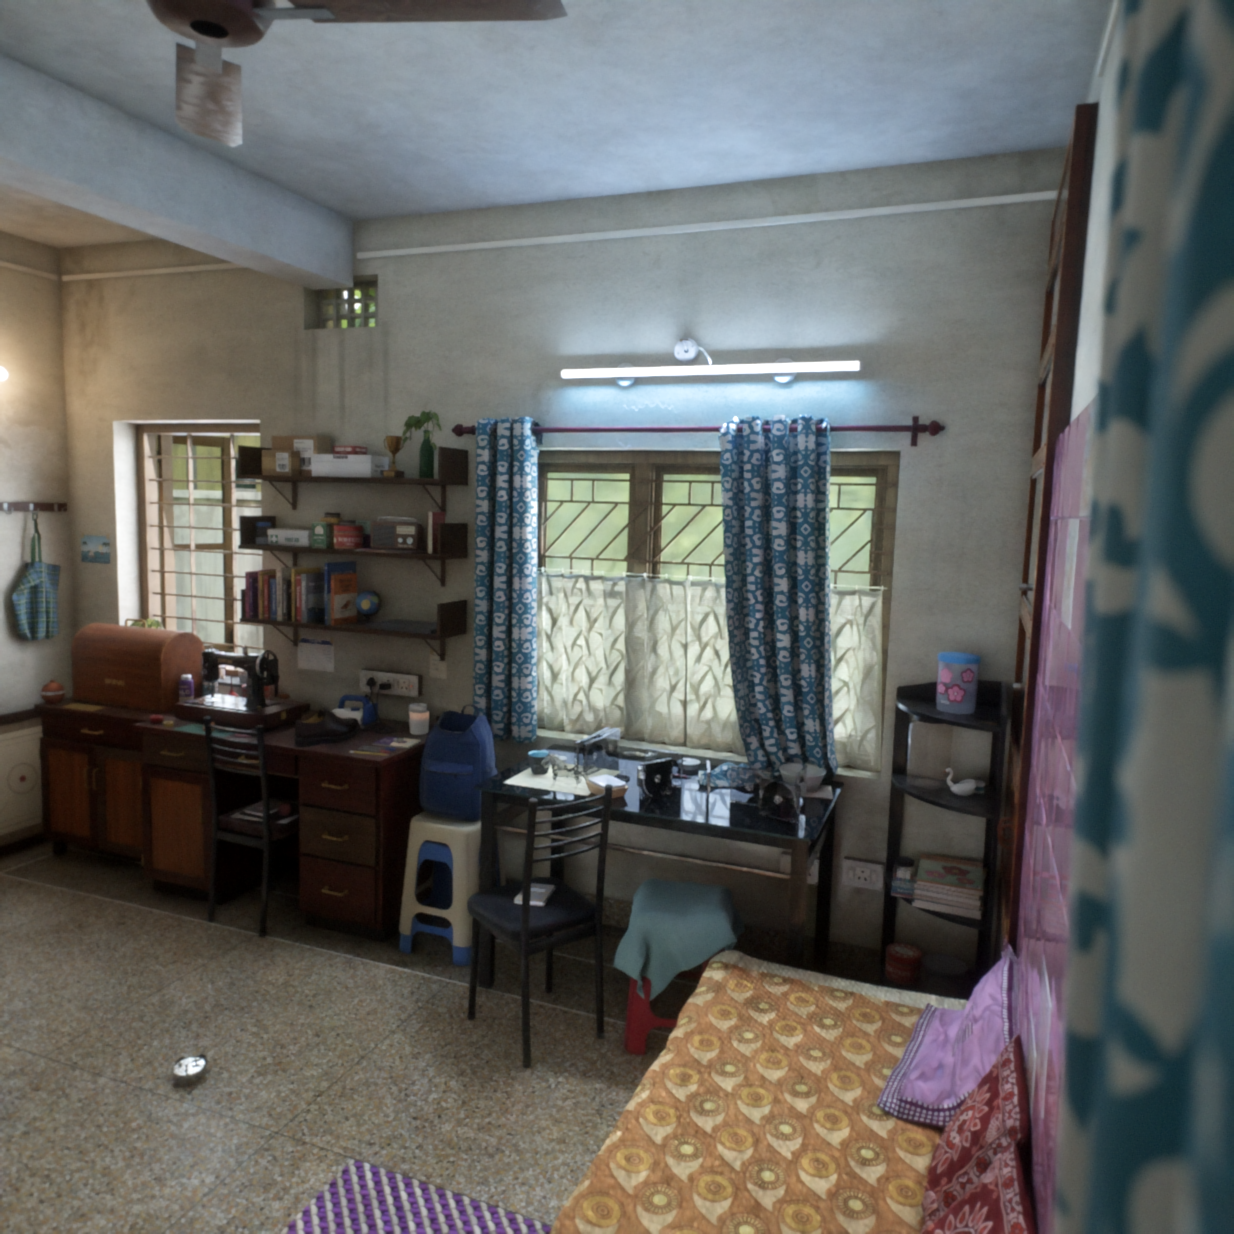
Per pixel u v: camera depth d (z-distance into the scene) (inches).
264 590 163.77
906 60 98.53
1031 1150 67.68
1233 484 4.26
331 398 165.11
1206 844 4.39
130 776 167.54
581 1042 120.32
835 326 132.47
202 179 129.95
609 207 143.09
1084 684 9.23
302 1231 88.22
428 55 100.34
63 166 111.06
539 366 149.83
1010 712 128.70
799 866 114.25
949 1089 85.79
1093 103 89.37
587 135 120.32
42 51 102.97
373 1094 108.81
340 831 144.44
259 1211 90.91
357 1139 101.21
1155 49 6.85
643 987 117.54
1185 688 4.52
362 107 114.07
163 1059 114.65
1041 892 72.88
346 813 143.99
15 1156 97.80
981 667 129.52
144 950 141.62
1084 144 89.89
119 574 188.07
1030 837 88.40
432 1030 122.11
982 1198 64.56
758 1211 73.38
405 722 164.12
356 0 59.18
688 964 115.55
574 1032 122.54
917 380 129.13
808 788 129.91
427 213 154.69
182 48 67.52
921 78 102.46
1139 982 4.81
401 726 161.13
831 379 133.33
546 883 128.28
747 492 133.09
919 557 131.16
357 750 144.96
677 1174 77.09
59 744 173.01
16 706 183.30
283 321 167.33
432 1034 121.20
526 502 146.30
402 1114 105.44
